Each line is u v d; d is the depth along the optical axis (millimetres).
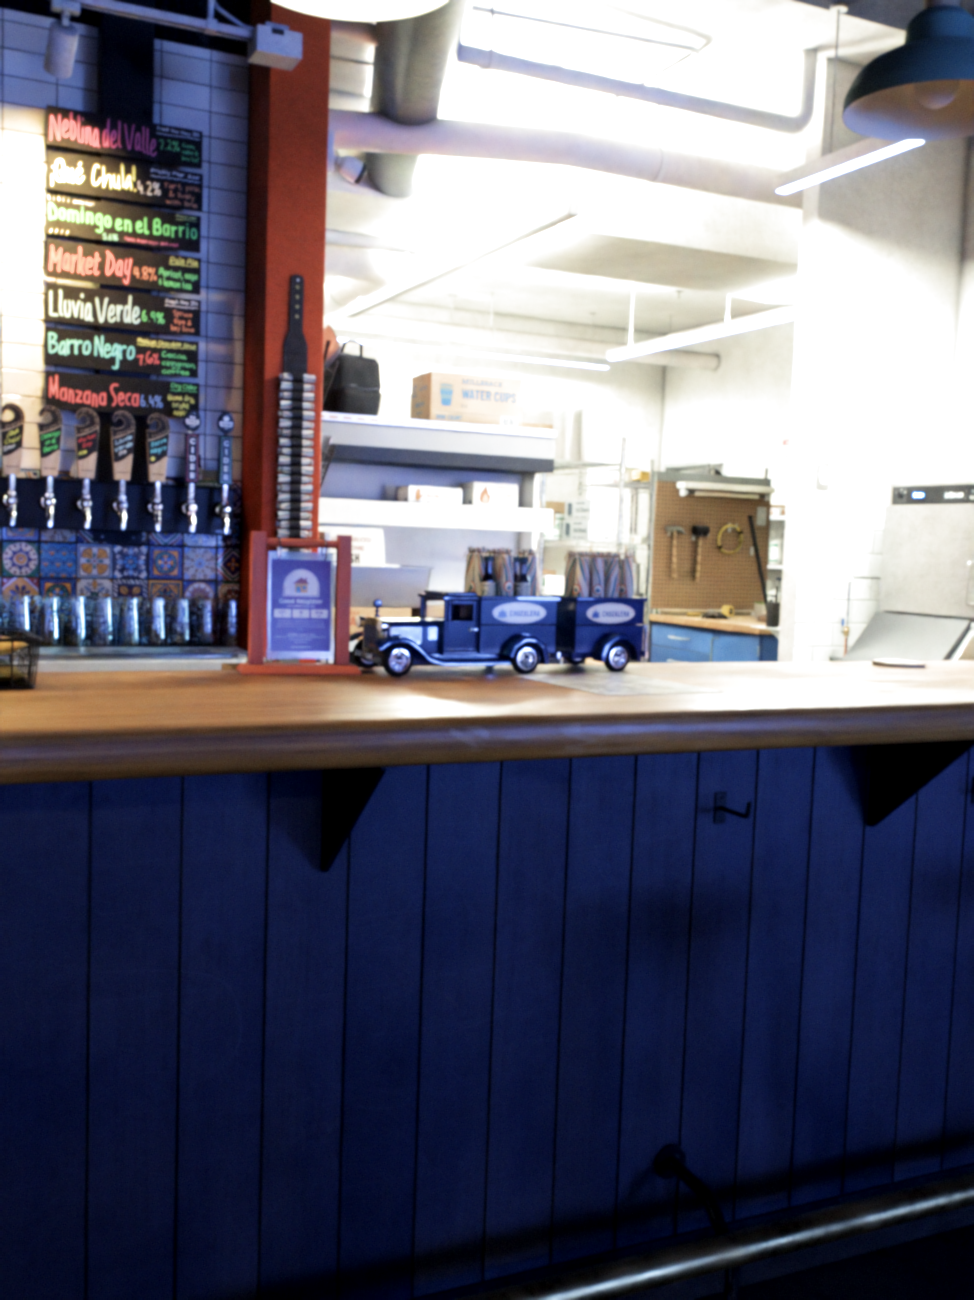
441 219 6150
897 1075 2325
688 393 11416
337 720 1499
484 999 1940
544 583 6097
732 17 4749
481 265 9127
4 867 1622
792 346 10092
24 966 1644
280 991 1797
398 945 1870
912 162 5334
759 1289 2203
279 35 3438
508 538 5439
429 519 4992
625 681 2033
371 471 5147
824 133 5128
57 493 3765
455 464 5019
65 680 1793
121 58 3770
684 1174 2064
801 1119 2235
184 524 3933
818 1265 2282
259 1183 1814
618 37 4830
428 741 1542
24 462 3842
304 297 3919
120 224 3795
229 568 4139
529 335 10188
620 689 1915
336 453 4805
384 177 5560
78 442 3702
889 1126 2328
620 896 2030
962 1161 2418
